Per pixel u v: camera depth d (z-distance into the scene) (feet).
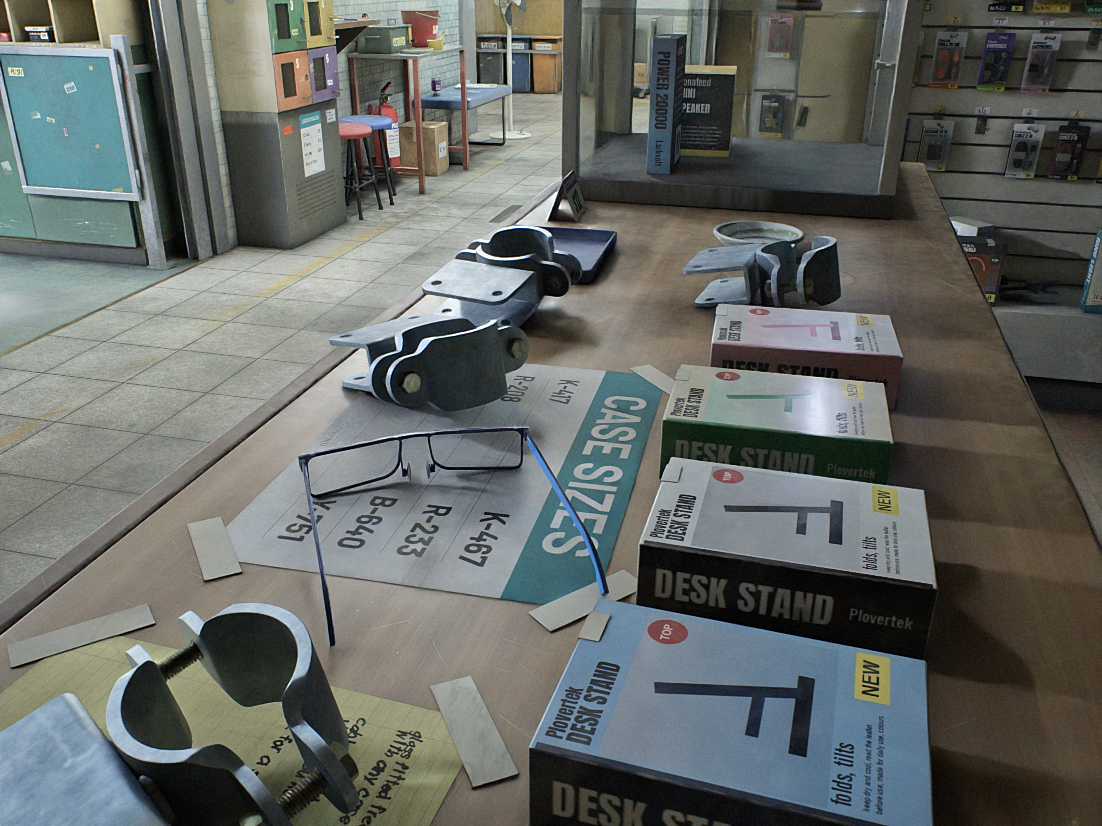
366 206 17.428
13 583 6.735
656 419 2.152
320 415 2.160
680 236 3.629
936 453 2.009
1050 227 9.793
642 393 2.280
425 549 1.663
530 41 32.896
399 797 1.165
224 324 11.636
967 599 1.542
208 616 1.490
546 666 1.388
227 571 1.596
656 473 1.921
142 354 10.721
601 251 3.393
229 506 1.794
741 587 1.428
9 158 13.647
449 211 17.111
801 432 1.795
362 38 17.601
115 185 13.288
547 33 33.479
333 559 1.633
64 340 11.106
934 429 2.114
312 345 11.008
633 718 1.107
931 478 1.910
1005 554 1.662
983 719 1.295
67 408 9.401
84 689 1.336
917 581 1.359
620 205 4.099
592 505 1.803
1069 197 9.637
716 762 1.046
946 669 1.387
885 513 1.529
